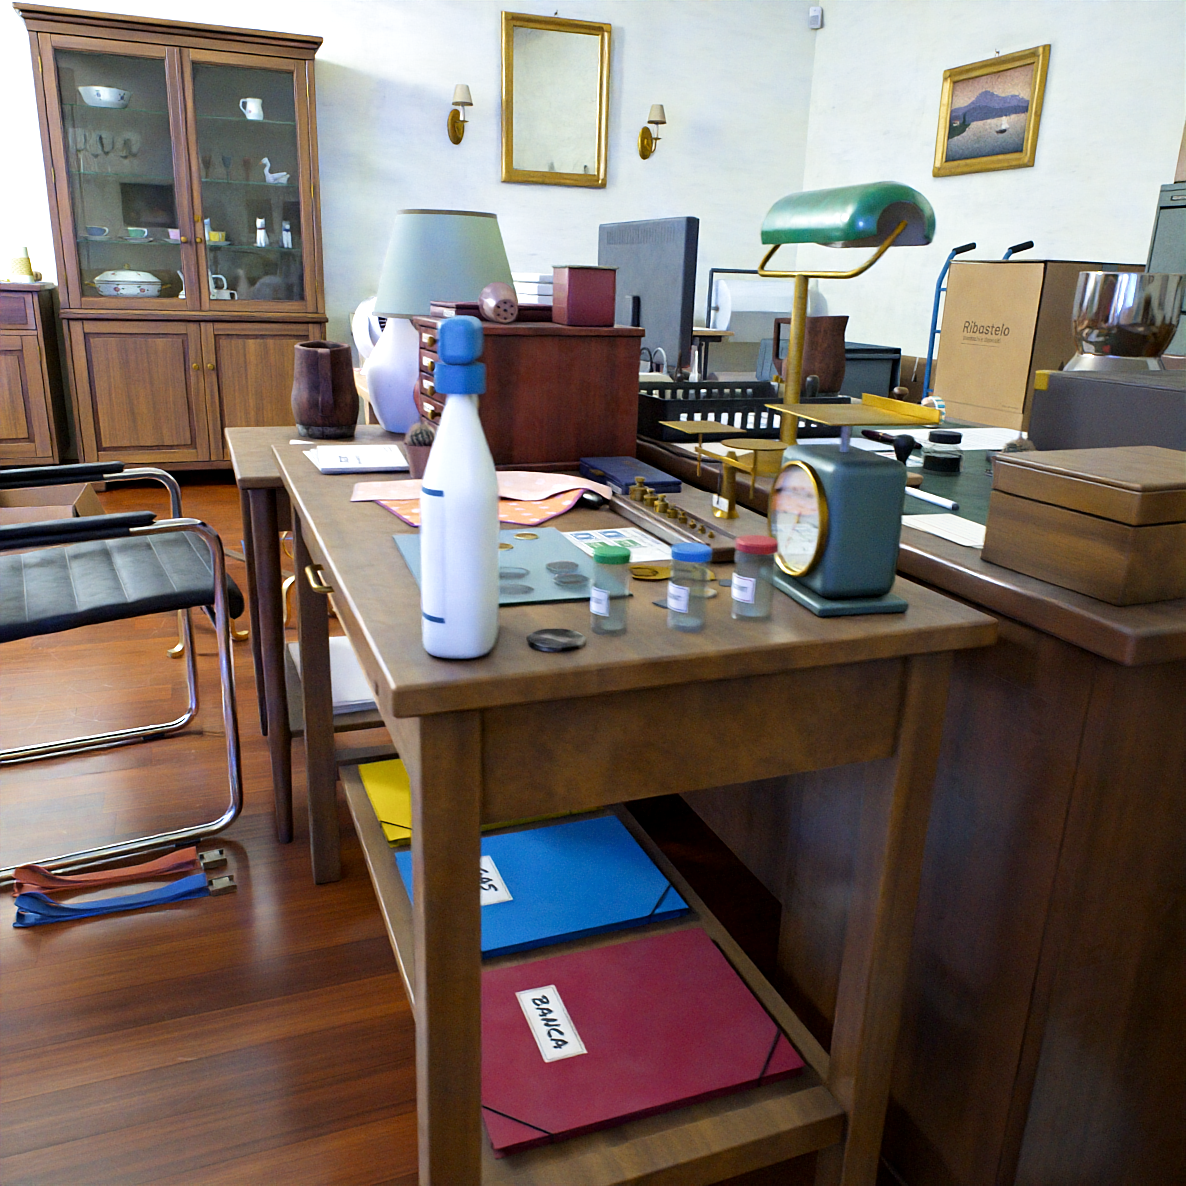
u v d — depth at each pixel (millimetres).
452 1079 789
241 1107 1252
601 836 1452
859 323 5443
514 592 845
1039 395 1223
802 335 1297
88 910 1608
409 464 1308
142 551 1942
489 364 1320
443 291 1686
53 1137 1200
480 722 708
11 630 1600
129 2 4425
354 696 1894
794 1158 1206
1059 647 838
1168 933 914
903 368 5020
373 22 4791
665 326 2356
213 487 4746
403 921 1267
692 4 5306
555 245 5411
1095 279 1432
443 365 669
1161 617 782
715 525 1022
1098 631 776
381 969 1508
